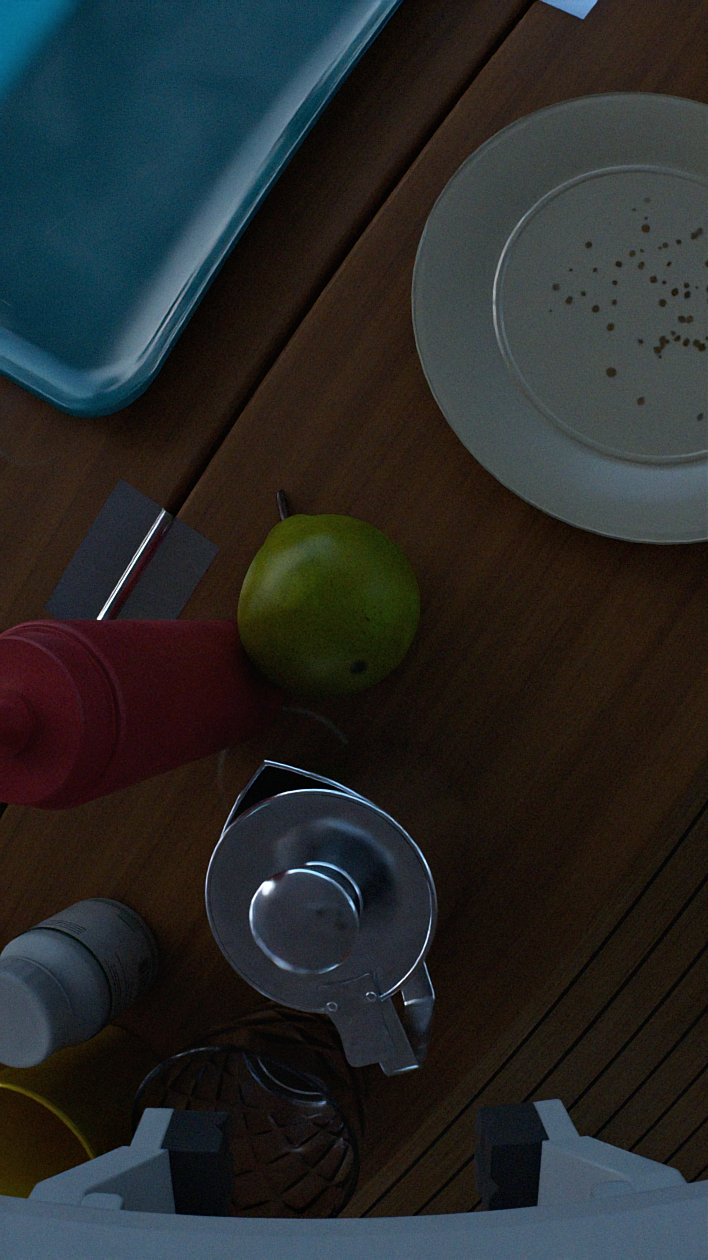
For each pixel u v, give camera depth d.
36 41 0.430
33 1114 0.377
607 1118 1.064
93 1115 0.328
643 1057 1.059
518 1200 0.128
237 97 0.404
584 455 0.366
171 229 0.408
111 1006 0.350
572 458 0.365
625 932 1.070
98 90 0.420
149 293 0.409
